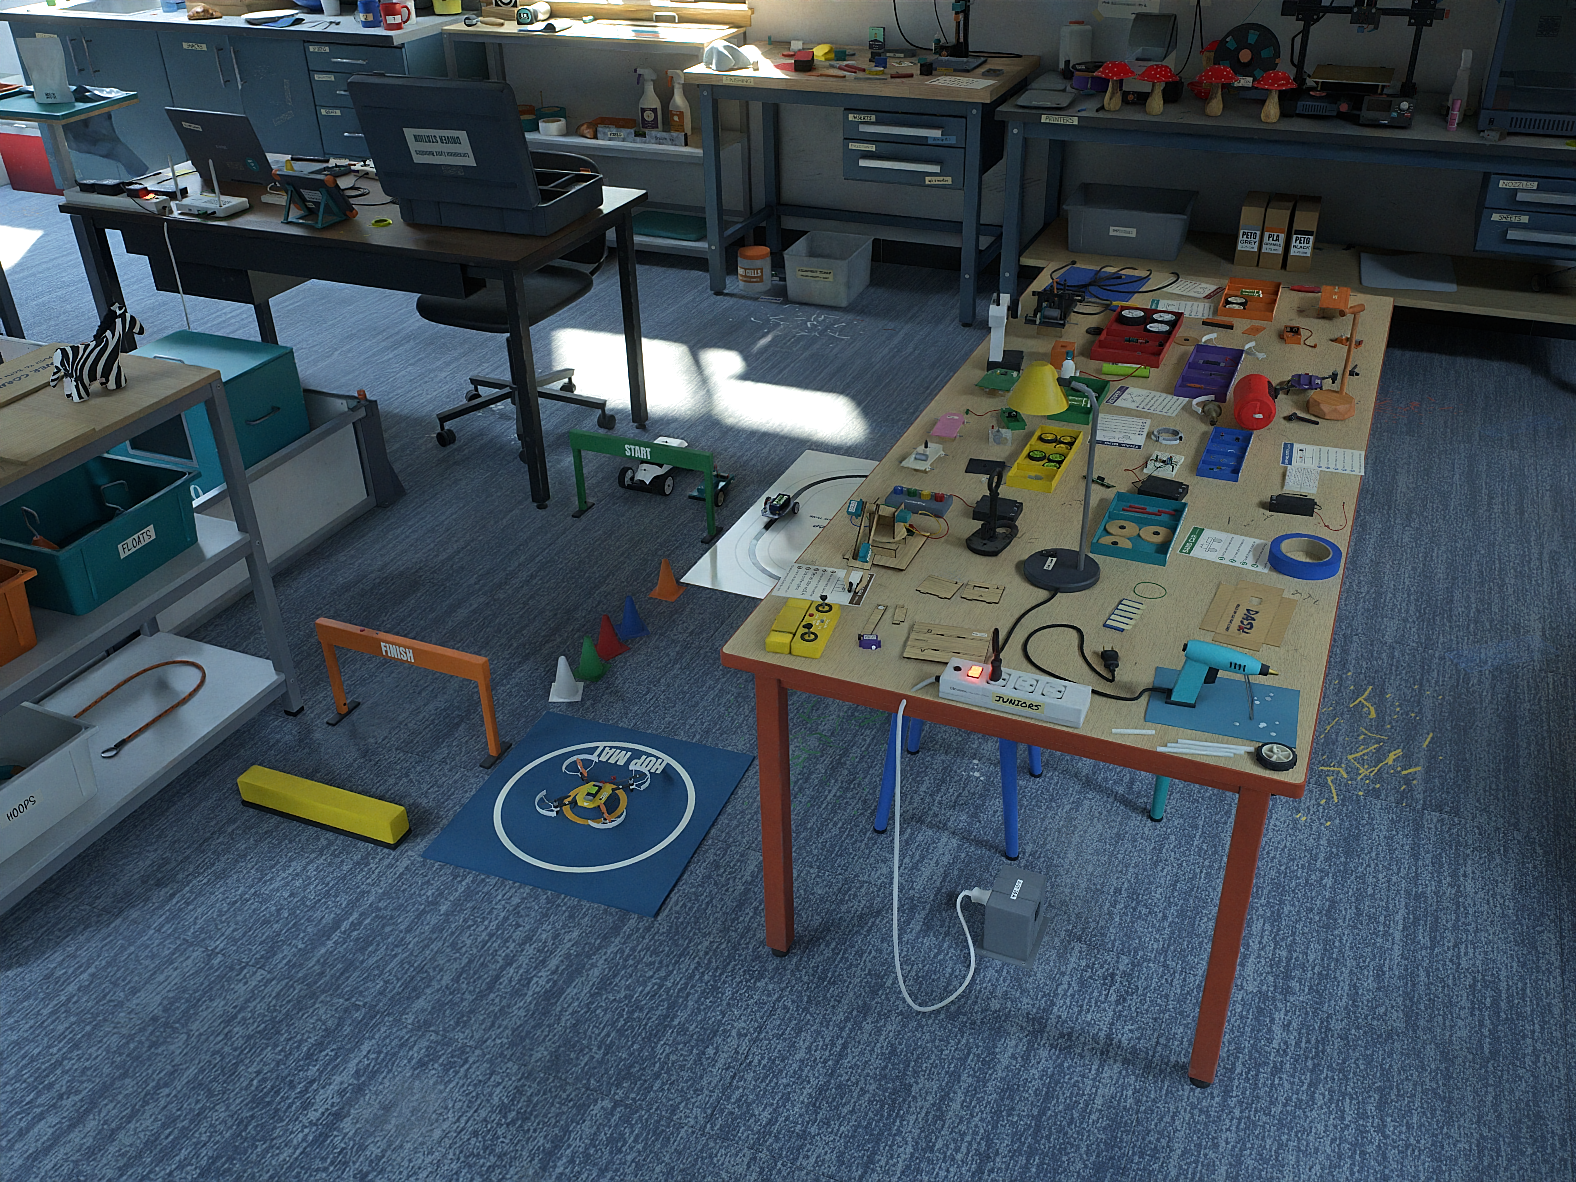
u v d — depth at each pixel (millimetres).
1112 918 2513
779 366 4816
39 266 5990
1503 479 3960
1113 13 4949
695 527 3825
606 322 5232
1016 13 5083
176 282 4303
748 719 3057
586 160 4194
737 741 2990
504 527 3850
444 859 2681
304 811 2769
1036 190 5366
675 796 2827
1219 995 2079
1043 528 2411
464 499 4002
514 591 3552
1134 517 2408
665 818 2770
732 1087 2214
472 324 4030
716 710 3089
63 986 2431
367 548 3765
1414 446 4157
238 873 2669
